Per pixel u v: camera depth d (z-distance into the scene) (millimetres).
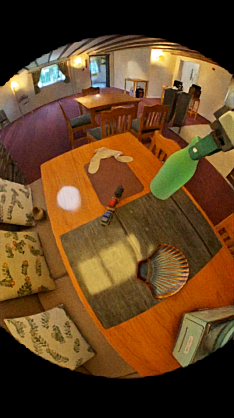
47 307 585
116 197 617
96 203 624
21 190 842
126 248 526
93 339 497
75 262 489
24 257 571
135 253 516
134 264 494
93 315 385
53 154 1920
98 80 5816
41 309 569
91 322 564
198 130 2535
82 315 584
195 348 160
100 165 746
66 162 765
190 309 387
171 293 412
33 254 643
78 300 636
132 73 3271
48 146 2054
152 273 468
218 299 390
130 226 572
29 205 852
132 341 326
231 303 363
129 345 314
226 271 455
